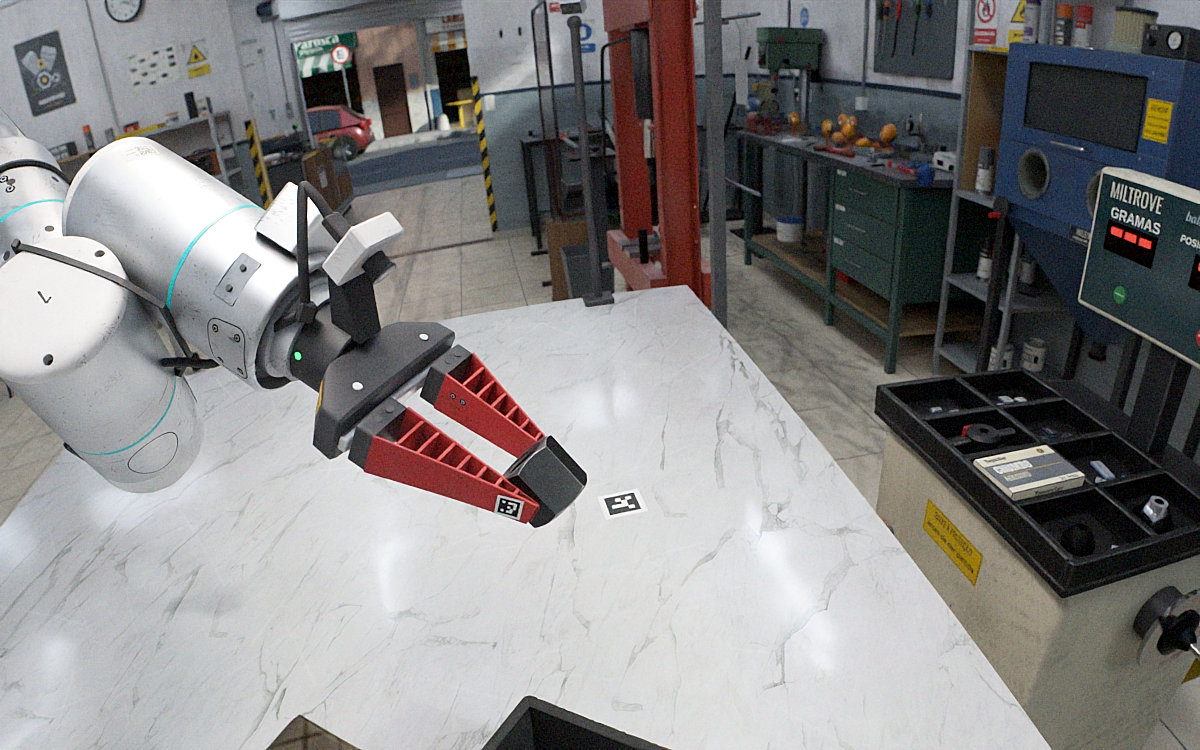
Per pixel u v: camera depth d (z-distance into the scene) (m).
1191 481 0.996
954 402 1.206
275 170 5.596
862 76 3.751
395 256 5.578
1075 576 0.800
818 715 0.585
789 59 4.063
